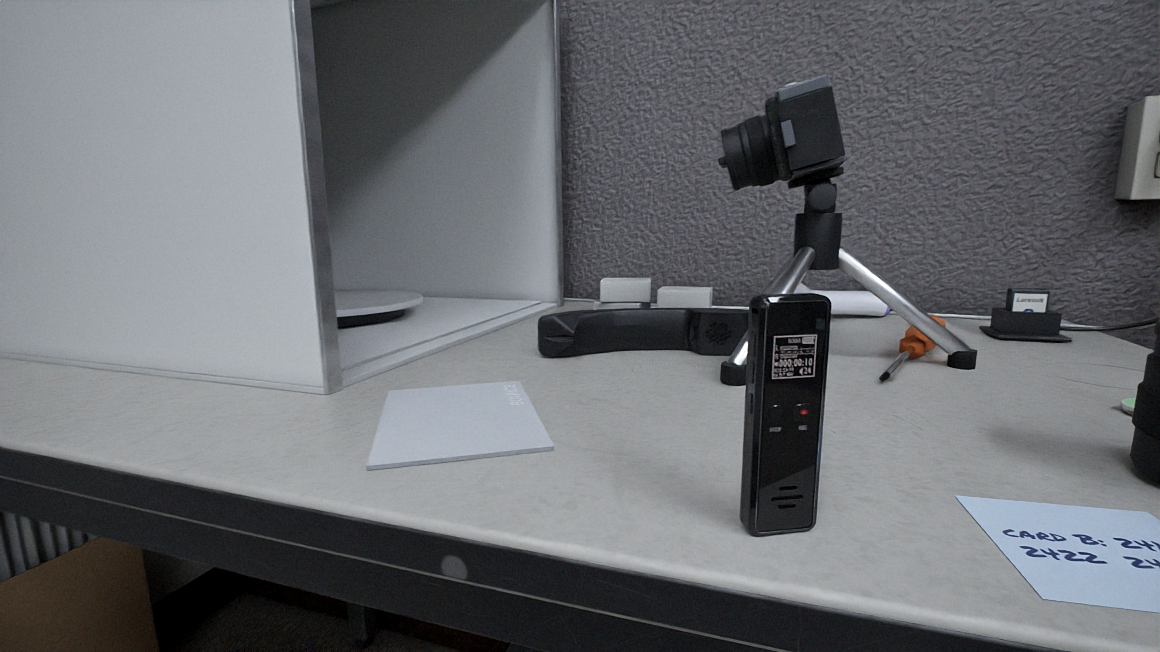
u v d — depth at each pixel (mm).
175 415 384
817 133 439
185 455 316
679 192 866
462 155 898
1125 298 709
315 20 944
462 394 415
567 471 291
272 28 386
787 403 218
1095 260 712
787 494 226
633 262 908
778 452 222
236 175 419
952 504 253
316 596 1273
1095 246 710
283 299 424
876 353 547
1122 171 680
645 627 263
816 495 228
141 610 997
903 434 337
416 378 473
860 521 239
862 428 348
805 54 778
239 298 439
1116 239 702
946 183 751
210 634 1206
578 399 412
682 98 841
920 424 353
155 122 437
